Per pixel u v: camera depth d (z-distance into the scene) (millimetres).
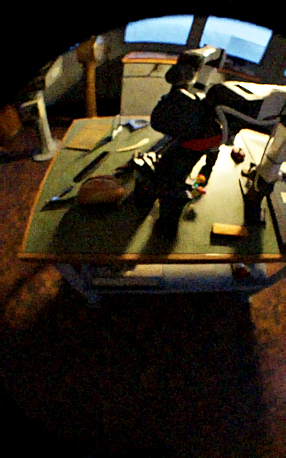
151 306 1348
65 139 720
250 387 1210
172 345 1263
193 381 1177
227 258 619
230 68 1622
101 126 781
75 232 556
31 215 545
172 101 228
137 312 1312
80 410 916
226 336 1353
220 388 1181
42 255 503
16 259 1240
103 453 780
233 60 1617
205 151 316
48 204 574
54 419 814
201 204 685
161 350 1235
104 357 1134
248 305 1482
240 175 793
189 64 445
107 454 783
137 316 1300
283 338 1414
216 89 256
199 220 656
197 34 1402
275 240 686
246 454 930
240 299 1488
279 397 1192
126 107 1893
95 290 1000
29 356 979
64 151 687
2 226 1308
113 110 2267
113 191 570
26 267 1241
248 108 248
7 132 1632
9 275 1172
